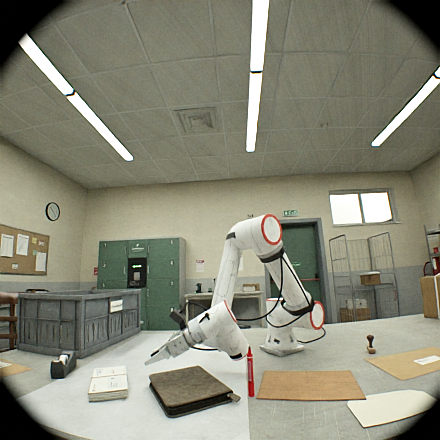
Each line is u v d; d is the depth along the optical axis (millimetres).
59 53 1843
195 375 735
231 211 4738
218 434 475
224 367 890
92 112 2643
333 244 4487
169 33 1813
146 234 4736
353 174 4761
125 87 2364
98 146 3430
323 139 3533
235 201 4778
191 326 727
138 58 2031
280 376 768
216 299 880
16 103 2334
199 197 4839
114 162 3954
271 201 4736
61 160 3729
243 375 805
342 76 2315
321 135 3425
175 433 479
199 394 604
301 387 673
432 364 678
